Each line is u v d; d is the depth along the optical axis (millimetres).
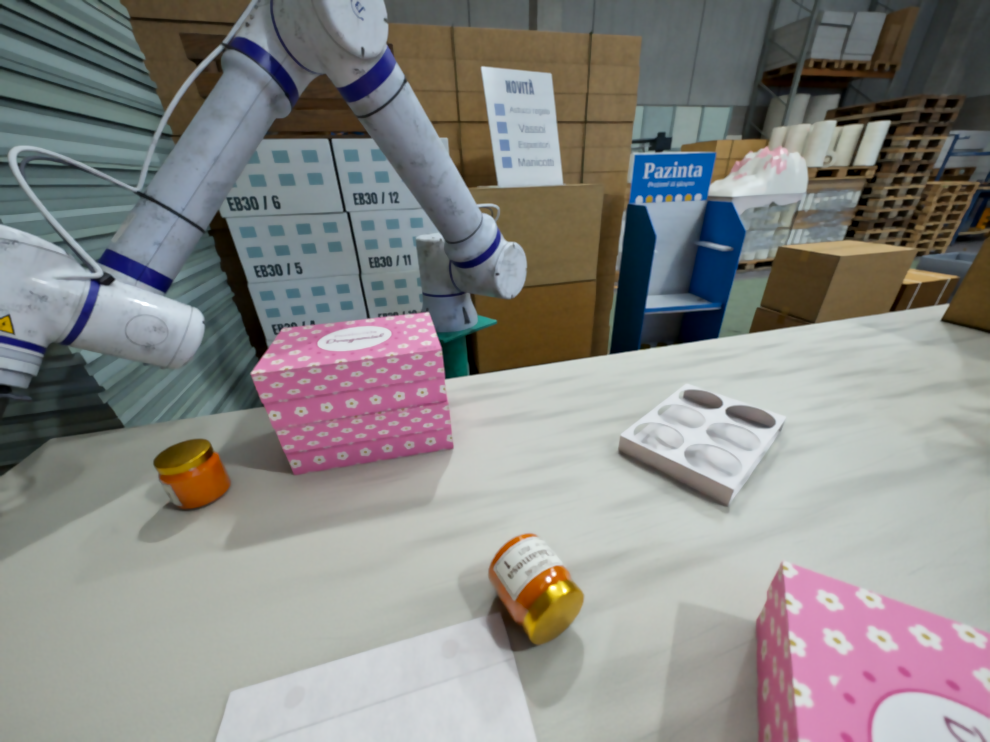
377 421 501
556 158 1620
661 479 486
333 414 483
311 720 275
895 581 357
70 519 455
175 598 363
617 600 349
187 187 598
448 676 297
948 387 667
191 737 270
